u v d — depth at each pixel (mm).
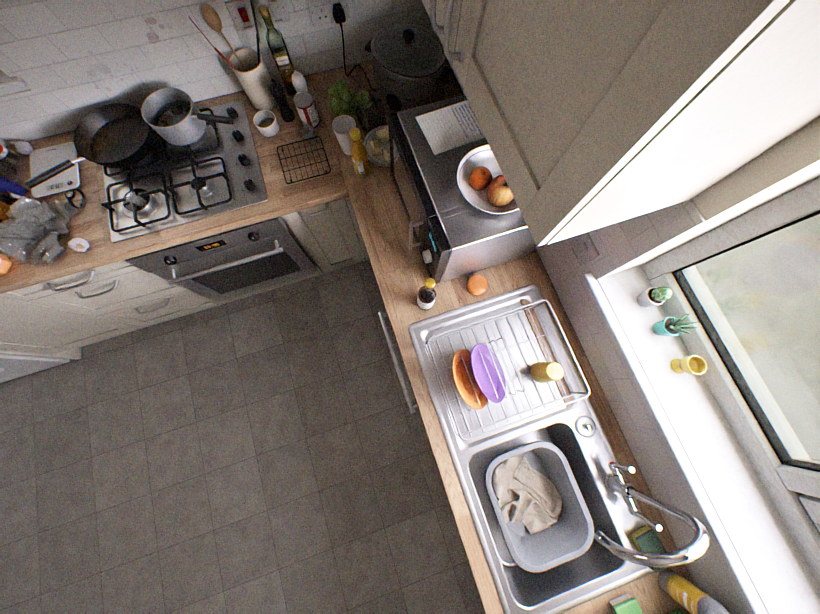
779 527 744
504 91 514
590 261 887
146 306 1593
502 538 1061
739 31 218
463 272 1058
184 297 1649
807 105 359
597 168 371
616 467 893
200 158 1205
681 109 284
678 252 784
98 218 1142
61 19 941
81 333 1654
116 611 1600
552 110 423
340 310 2006
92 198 1162
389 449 1808
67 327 1551
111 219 1118
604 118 341
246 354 1928
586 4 329
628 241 741
